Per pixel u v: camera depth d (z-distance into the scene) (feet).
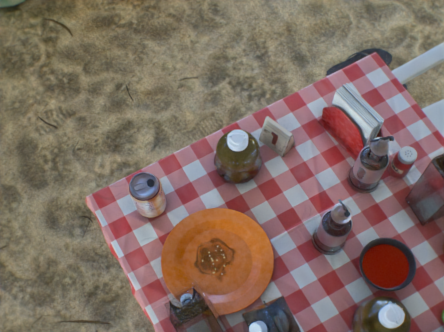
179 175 4.243
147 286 3.961
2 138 7.161
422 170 4.206
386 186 4.170
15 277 6.538
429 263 3.964
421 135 4.304
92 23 7.731
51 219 6.774
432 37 7.505
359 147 4.119
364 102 3.954
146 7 7.797
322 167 4.234
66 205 6.835
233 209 4.140
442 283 3.913
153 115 7.218
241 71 7.419
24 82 7.455
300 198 4.154
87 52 7.574
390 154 4.257
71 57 7.562
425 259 3.974
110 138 7.122
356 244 4.025
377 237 4.039
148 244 4.065
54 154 7.069
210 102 7.264
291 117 4.386
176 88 7.346
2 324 6.363
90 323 6.344
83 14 7.781
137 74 7.447
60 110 7.280
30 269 6.566
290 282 3.943
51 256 6.616
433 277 3.929
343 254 4.002
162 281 3.969
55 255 6.619
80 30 7.699
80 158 7.045
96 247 6.643
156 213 4.036
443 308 3.854
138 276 3.987
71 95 7.357
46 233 6.719
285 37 7.585
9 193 6.903
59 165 7.012
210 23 7.686
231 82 7.363
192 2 7.827
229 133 3.844
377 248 3.883
